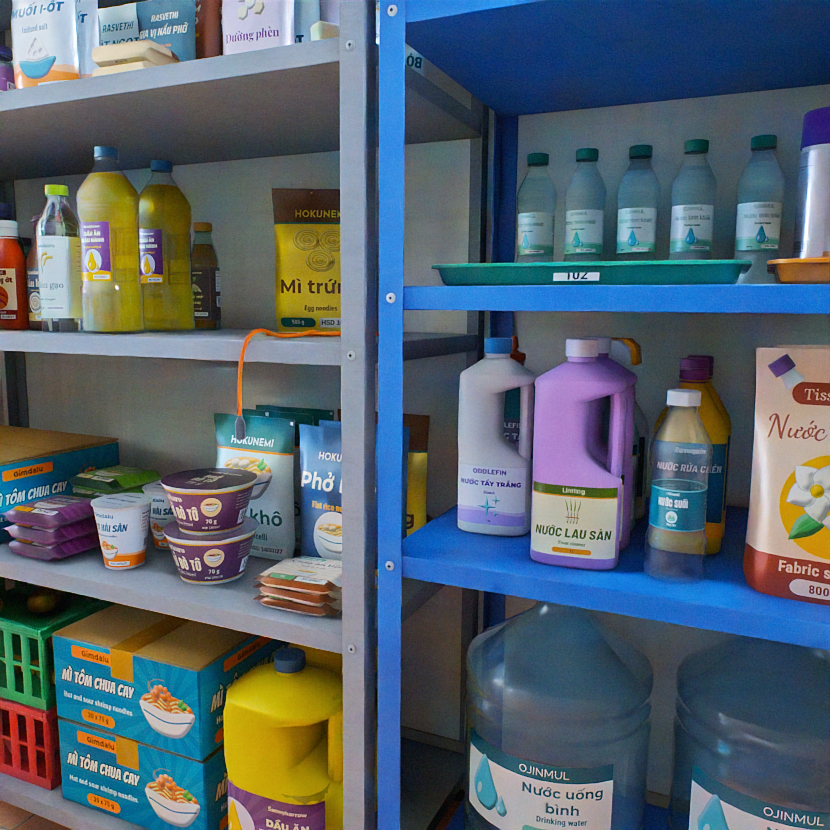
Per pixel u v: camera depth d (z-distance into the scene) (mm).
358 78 865
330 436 1151
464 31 860
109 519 1182
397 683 942
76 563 1232
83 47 1144
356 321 904
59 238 1166
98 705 1220
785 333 1117
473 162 1277
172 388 1623
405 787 1321
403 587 1139
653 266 792
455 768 1377
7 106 1108
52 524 1219
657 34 865
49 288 1174
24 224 1750
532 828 991
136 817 1215
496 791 1017
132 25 1244
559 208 1233
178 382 1614
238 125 1192
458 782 1349
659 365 1197
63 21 1096
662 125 1152
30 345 1149
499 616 1360
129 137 1284
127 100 1052
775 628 752
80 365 1730
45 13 1101
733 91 1087
